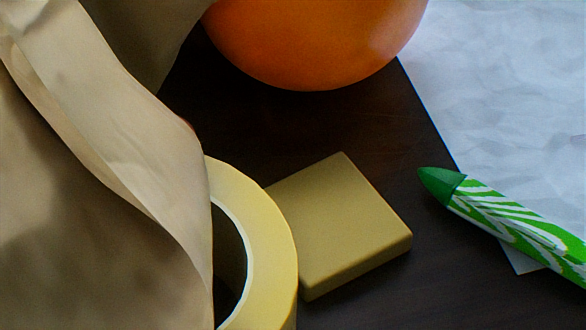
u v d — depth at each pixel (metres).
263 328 0.565
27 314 0.561
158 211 0.533
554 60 0.692
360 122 0.679
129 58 0.647
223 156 0.674
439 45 0.701
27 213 0.563
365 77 0.661
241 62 0.654
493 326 0.614
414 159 0.665
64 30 0.556
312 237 0.631
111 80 0.561
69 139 0.542
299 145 0.674
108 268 0.572
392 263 0.635
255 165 0.669
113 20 0.639
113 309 0.570
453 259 0.634
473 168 0.659
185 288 0.568
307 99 0.689
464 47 0.700
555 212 0.643
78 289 0.569
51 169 0.569
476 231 0.641
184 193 0.552
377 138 0.674
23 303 0.561
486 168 0.659
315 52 0.632
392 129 0.676
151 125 0.561
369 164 0.666
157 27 0.629
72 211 0.566
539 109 0.676
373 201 0.639
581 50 0.694
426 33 0.706
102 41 0.579
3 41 0.541
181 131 0.581
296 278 0.577
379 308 0.622
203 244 0.545
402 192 0.656
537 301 0.620
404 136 0.673
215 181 0.606
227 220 0.598
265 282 0.576
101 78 0.556
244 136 0.679
